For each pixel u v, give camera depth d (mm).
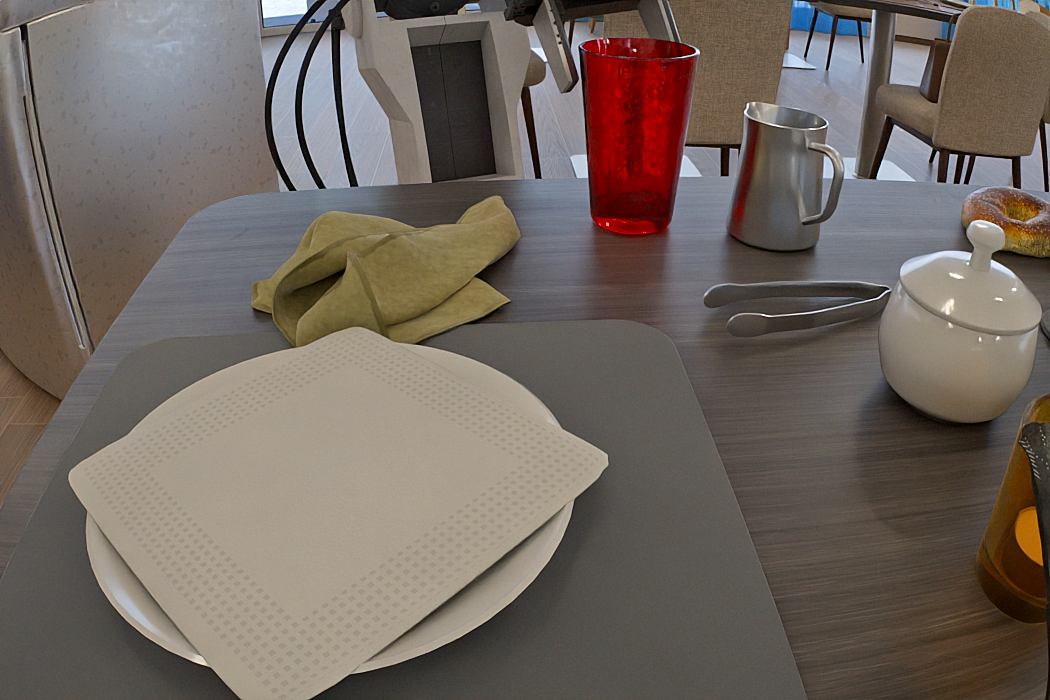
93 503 278
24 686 222
